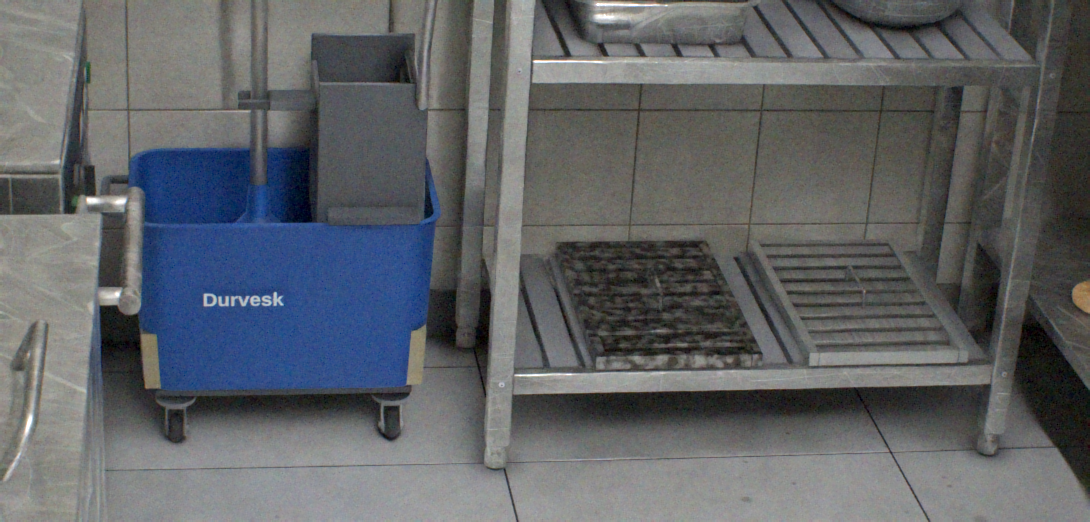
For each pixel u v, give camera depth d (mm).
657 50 3049
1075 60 3584
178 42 3342
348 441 3302
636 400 3474
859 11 3174
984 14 3292
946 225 3680
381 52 3293
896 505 3228
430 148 3480
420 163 3155
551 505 3172
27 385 1520
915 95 3568
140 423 3309
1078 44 3572
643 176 3557
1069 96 3611
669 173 3561
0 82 2078
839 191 3622
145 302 3167
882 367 3281
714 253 3613
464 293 3548
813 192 3615
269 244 3138
